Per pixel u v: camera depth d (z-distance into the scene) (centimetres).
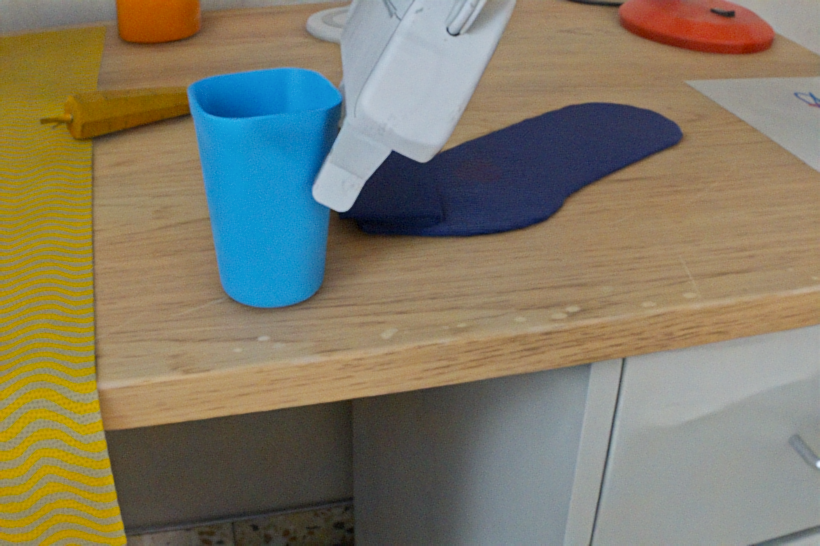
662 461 55.7
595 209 56.9
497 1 34.1
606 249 52.7
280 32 87.8
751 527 61.6
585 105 71.5
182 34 85.5
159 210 55.8
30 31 89.9
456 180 59.1
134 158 62.3
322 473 130.0
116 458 120.3
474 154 62.7
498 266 50.8
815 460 56.0
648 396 52.8
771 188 60.5
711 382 53.6
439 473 83.6
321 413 125.0
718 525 60.4
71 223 54.0
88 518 42.4
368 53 37.6
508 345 45.8
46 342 43.5
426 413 85.6
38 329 44.5
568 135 66.1
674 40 87.2
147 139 65.2
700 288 49.3
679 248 53.0
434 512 86.9
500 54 83.0
